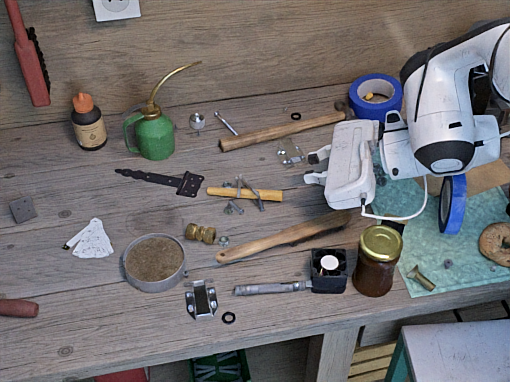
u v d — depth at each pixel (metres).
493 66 0.770
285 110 1.417
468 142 0.911
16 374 0.998
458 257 1.144
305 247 1.166
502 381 1.067
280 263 1.142
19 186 1.275
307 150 1.342
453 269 1.126
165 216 1.219
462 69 0.921
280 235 1.139
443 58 0.900
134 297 1.094
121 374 1.531
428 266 1.131
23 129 1.392
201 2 1.266
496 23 0.794
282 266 1.137
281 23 1.341
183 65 1.369
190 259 1.149
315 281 1.065
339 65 1.456
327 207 1.233
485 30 0.809
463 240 1.171
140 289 1.099
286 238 1.136
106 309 1.078
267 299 1.090
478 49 0.818
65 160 1.325
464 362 1.091
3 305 1.054
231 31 1.330
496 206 1.227
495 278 1.113
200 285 1.089
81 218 1.217
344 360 1.262
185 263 1.121
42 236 1.187
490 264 1.133
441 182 1.270
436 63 0.917
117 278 1.122
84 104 1.264
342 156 1.086
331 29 1.378
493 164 1.304
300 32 1.368
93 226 1.192
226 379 1.683
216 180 1.284
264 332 1.047
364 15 1.369
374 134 1.122
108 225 1.205
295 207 1.233
